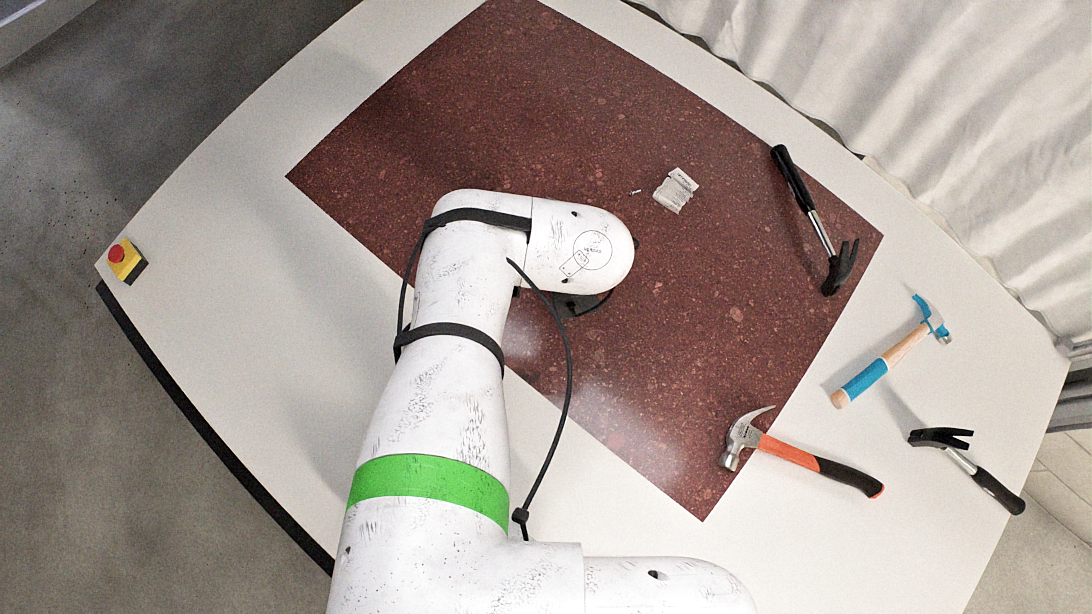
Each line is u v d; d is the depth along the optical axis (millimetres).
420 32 1284
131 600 1582
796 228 1133
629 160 1173
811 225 1136
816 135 1207
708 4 1182
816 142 1201
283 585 1632
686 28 1272
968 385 1035
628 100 1220
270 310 1075
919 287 1100
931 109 954
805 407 1025
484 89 1227
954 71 851
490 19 1293
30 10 2247
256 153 1184
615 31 1286
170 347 1050
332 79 1243
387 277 1096
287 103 1225
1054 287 992
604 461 998
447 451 415
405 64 1253
